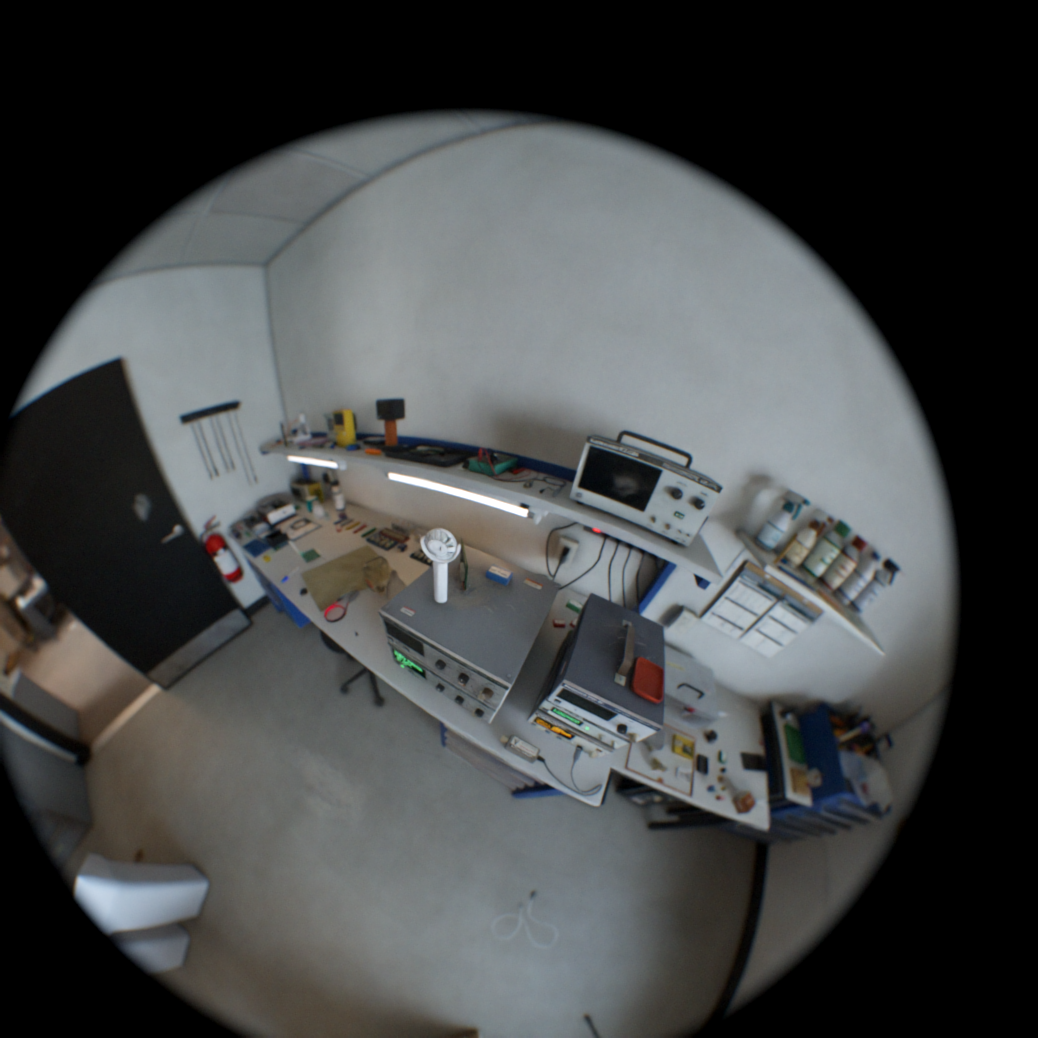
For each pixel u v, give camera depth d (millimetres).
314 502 1324
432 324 619
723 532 560
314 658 1586
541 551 1009
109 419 391
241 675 1392
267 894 560
